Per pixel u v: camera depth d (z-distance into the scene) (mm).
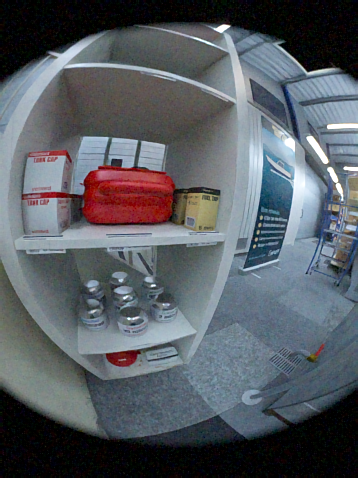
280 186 1402
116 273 524
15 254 126
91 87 121
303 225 3929
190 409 190
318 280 1308
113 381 307
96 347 254
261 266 1615
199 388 316
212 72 200
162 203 297
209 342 630
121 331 320
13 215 121
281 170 1342
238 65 134
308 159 2915
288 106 2168
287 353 453
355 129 1784
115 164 285
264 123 1039
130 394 251
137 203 273
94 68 66
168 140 466
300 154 2414
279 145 1226
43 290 190
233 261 1929
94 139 1126
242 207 274
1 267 148
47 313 173
